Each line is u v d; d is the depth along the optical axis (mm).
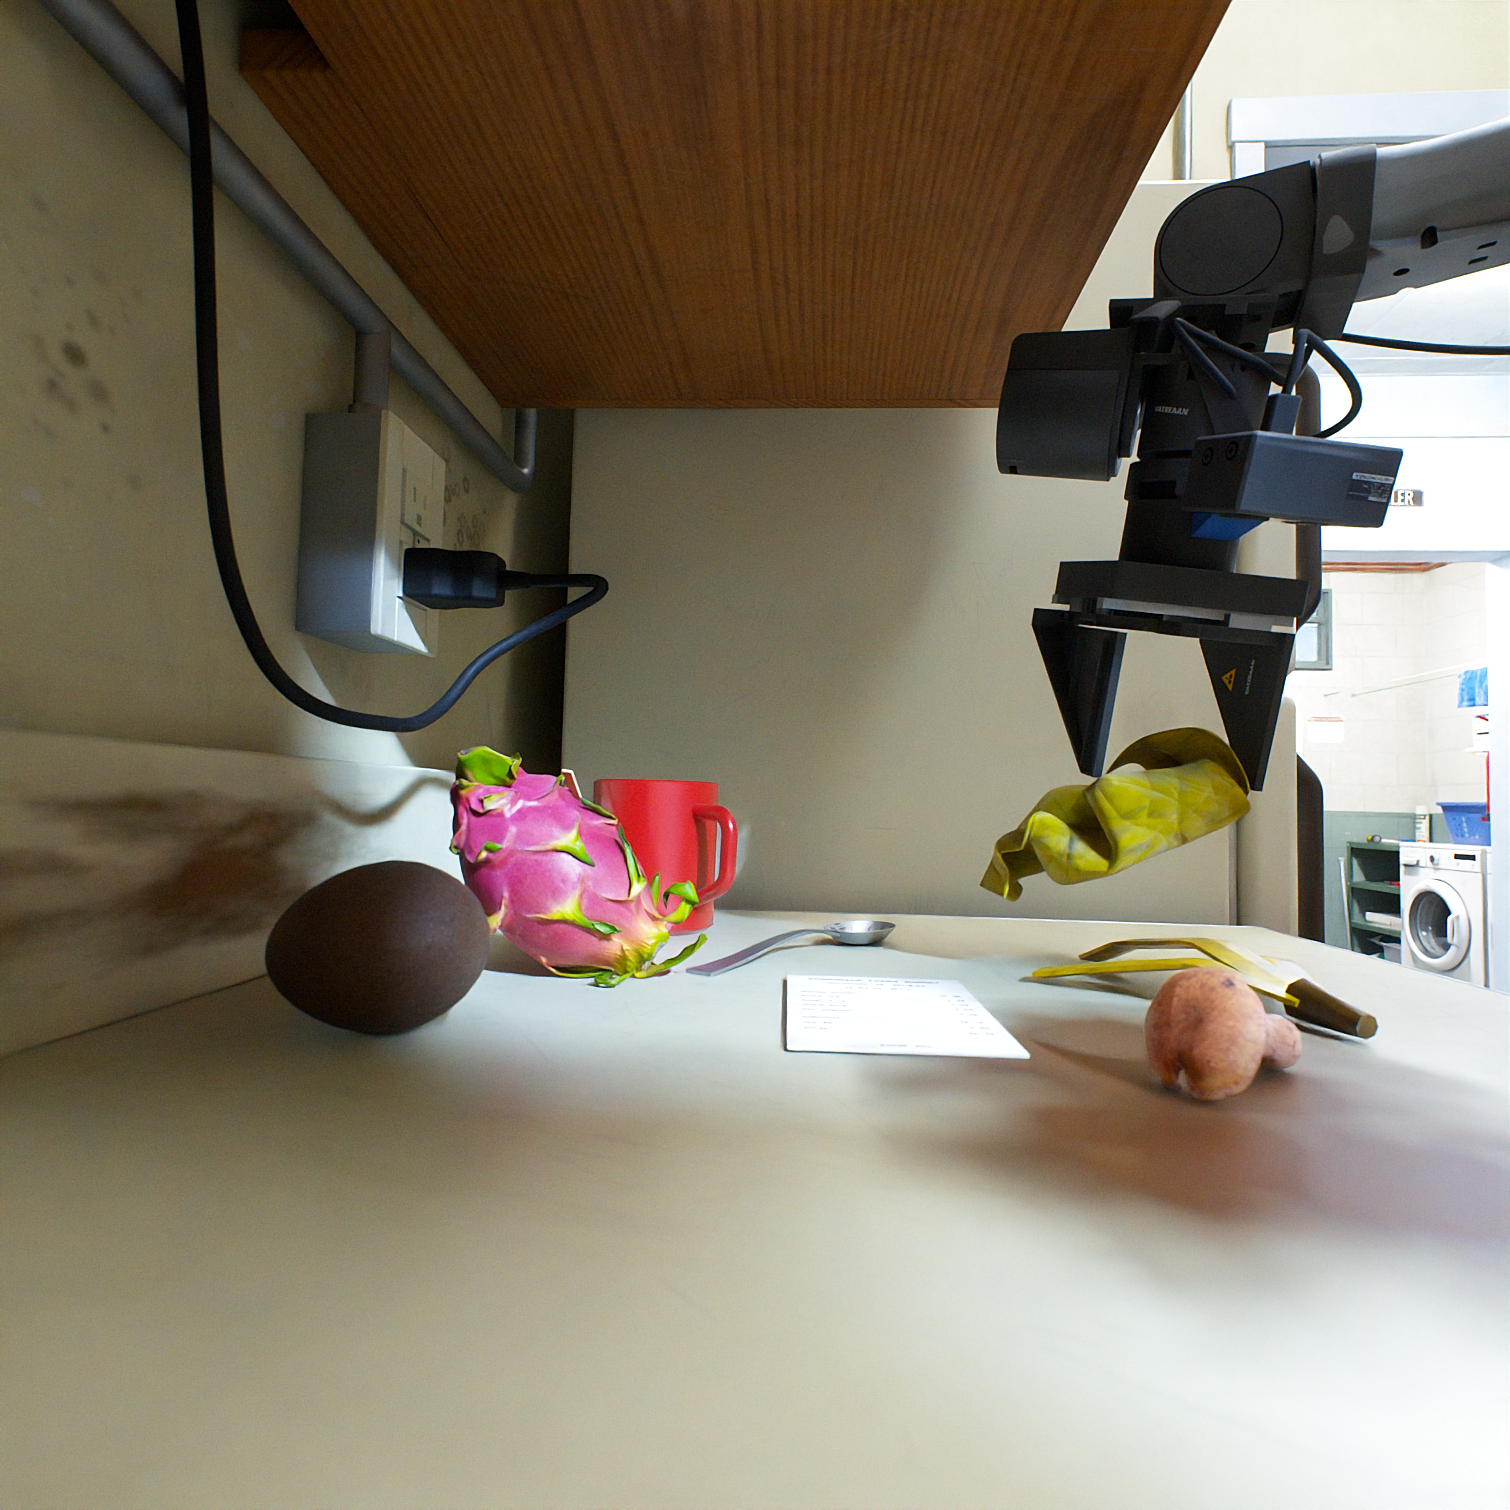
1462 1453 121
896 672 749
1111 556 744
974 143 436
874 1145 224
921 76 397
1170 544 454
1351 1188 206
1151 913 726
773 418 767
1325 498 376
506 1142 219
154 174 360
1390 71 1441
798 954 506
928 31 375
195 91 338
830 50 385
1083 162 447
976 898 735
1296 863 725
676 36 380
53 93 314
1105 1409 127
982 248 517
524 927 401
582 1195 191
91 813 308
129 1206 182
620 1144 220
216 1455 115
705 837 576
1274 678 455
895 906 738
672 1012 359
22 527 304
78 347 325
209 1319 144
